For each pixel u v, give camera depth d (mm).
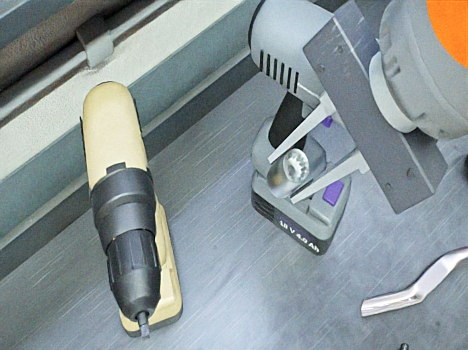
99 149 481
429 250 690
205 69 783
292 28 508
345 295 667
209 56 772
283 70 519
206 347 644
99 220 467
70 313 667
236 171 751
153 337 651
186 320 659
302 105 560
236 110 797
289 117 589
